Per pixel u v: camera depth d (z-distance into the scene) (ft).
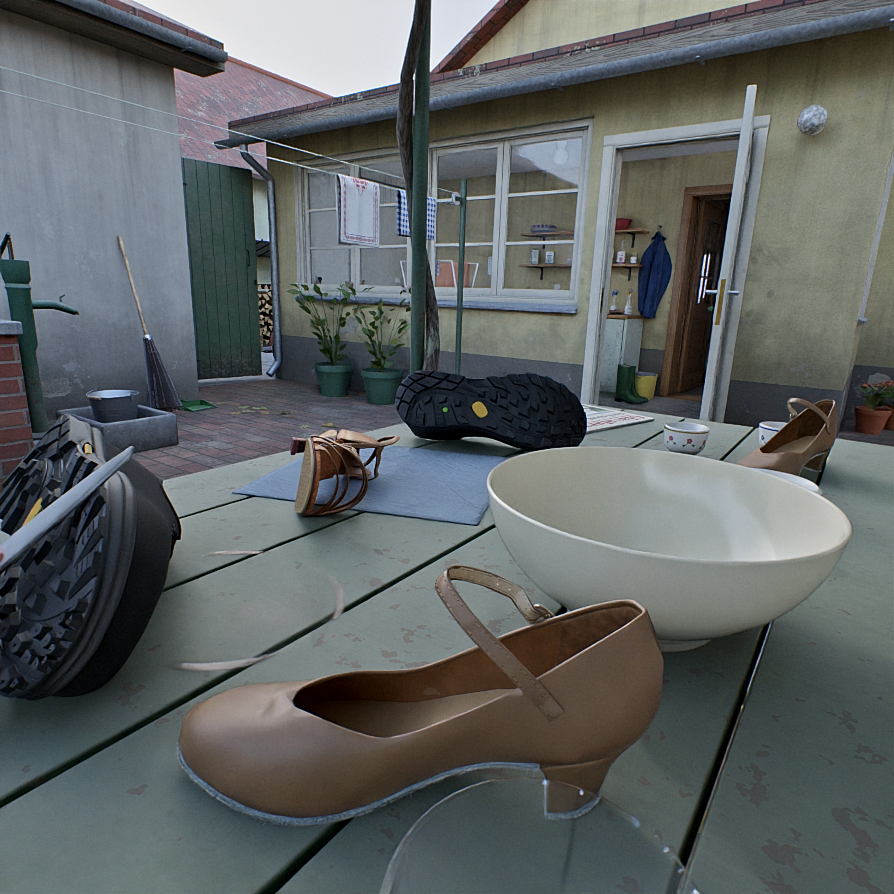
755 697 1.188
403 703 1.084
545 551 1.188
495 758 0.877
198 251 19.405
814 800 0.945
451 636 1.367
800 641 1.393
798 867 0.831
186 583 1.566
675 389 22.592
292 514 2.074
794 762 1.022
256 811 0.871
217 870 0.799
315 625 1.402
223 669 1.218
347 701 1.094
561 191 14.543
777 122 11.507
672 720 1.116
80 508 1.163
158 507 1.580
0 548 1.108
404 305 17.764
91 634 1.026
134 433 11.503
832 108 10.975
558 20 20.358
